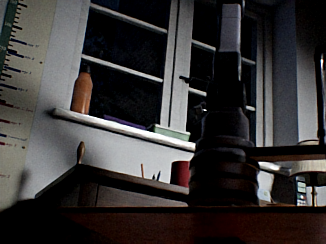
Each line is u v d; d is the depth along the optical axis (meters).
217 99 1.263
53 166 1.778
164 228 1.077
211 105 1.262
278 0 2.776
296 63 2.538
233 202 1.120
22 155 1.738
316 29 2.695
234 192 1.122
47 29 1.938
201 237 1.128
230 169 1.146
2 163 1.698
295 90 2.490
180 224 1.028
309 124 2.441
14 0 1.913
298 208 0.870
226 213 0.912
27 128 1.777
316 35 2.679
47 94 1.855
